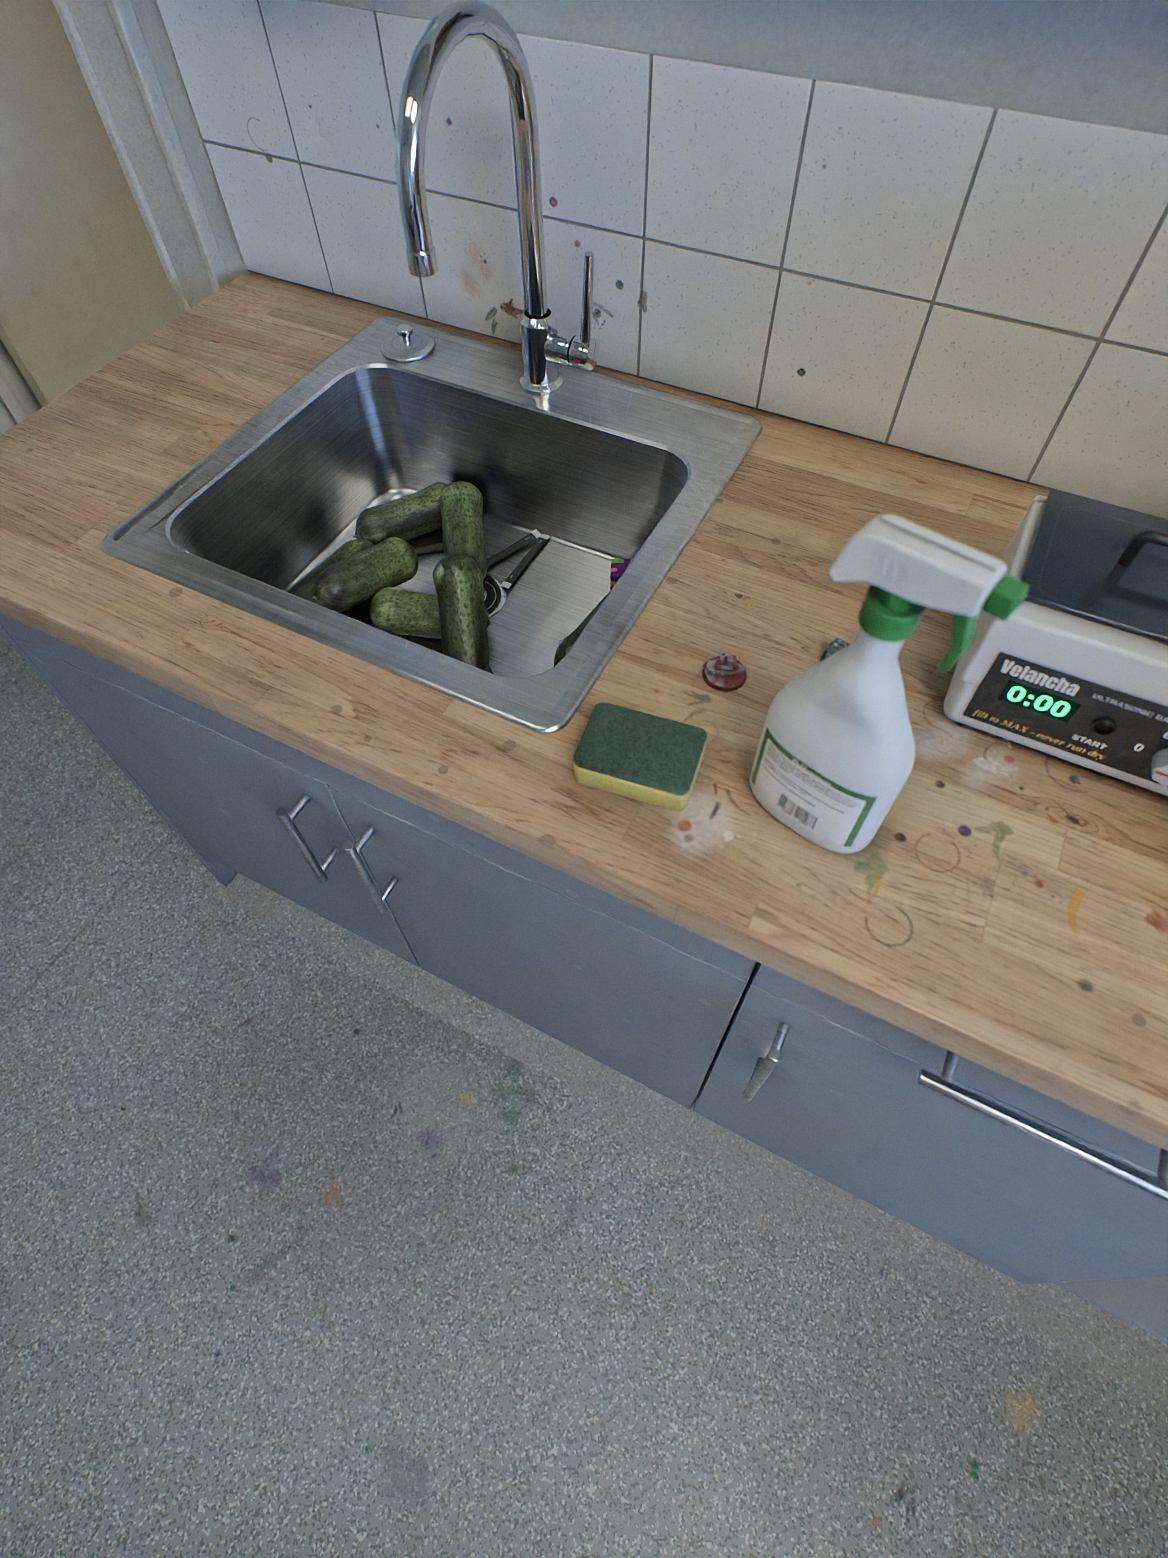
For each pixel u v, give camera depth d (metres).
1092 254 0.693
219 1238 1.274
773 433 0.920
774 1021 0.800
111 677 0.952
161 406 0.964
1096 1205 0.772
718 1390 1.161
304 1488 1.108
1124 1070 0.532
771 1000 0.763
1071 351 0.754
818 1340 1.192
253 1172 1.325
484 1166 1.326
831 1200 1.293
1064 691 0.599
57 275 1.869
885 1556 1.063
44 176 1.770
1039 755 0.671
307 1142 1.350
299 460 0.981
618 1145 1.341
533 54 0.775
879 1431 1.134
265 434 0.927
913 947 0.580
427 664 0.731
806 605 0.770
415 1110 1.375
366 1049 1.433
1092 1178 0.729
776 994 0.747
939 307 0.777
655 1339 1.195
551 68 0.777
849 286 0.800
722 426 0.925
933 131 0.681
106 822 1.698
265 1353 1.191
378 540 1.042
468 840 0.815
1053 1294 1.220
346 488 1.069
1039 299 0.735
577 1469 1.115
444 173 0.904
